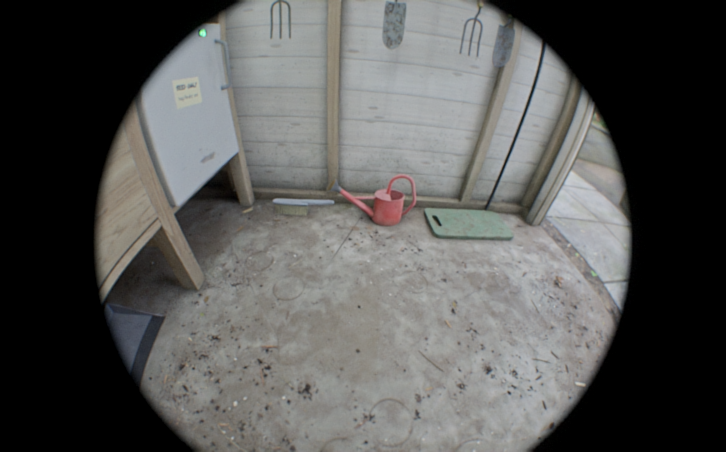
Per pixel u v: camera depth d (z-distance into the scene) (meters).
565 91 0.870
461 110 0.955
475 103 0.937
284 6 0.704
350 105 0.945
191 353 0.566
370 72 0.865
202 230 0.955
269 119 0.969
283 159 1.090
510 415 0.502
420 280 0.830
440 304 0.756
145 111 0.434
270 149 1.055
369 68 0.855
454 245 0.997
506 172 1.139
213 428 0.442
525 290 0.823
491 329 0.692
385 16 0.667
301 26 0.754
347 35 0.781
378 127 1.003
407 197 1.201
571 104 0.864
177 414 0.445
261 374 0.548
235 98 0.906
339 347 0.624
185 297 0.697
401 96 0.922
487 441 0.459
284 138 1.027
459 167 1.125
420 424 0.491
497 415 0.504
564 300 0.792
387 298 0.760
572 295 0.812
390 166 1.121
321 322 0.678
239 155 0.960
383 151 1.071
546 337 0.673
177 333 0.602
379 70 0.860
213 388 0.509
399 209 1.034
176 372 0.521
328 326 0.670
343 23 0.756
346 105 0.945
